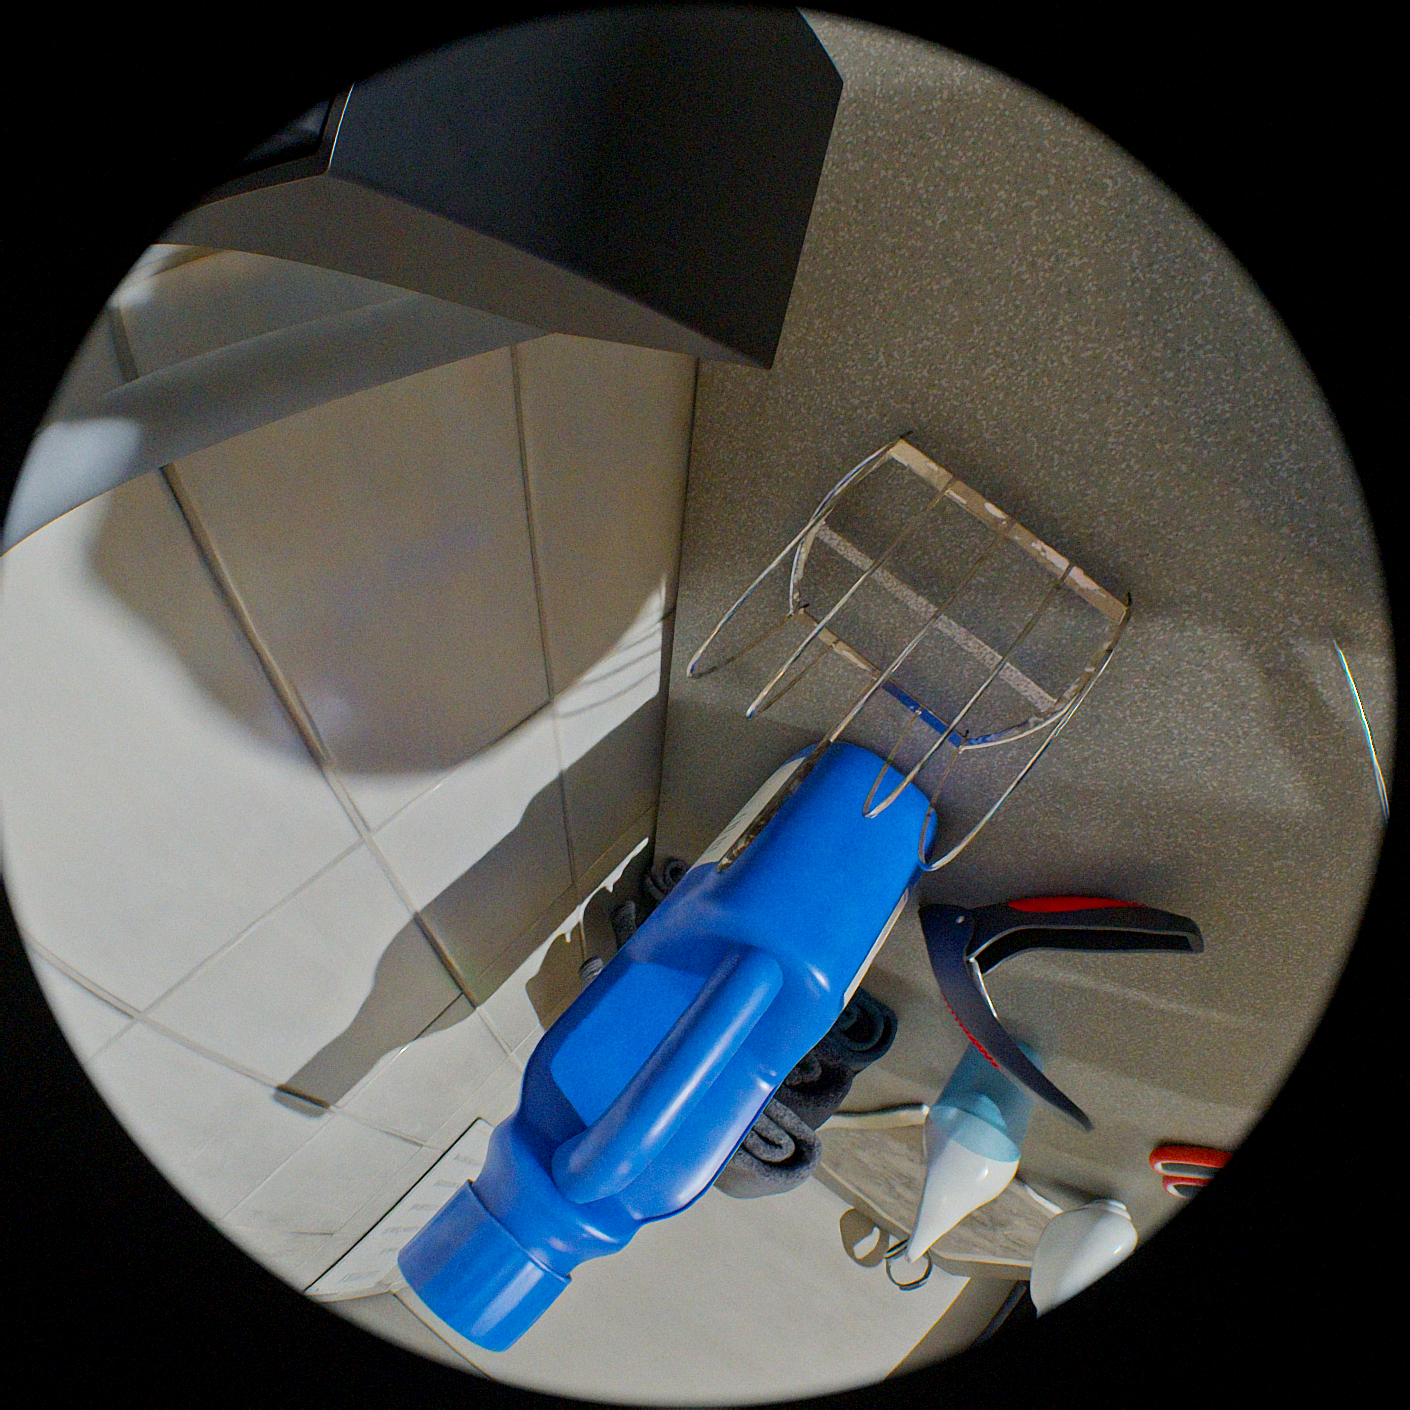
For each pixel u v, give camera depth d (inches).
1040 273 6.00
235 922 7.94
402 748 9.07
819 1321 29.76
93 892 5.89
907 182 6.24
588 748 13.96
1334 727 6.37
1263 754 7.19
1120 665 7.90
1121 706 8.20
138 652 5.30
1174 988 10.17
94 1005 6.38
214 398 3.80
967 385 7.20
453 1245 7.64
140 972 6.88
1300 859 7.46
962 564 8.59
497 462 7.77
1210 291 5.04
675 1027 8.45
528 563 9.23
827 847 10.13
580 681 12.23
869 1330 29.36
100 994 6.51
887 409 8.00
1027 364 6.64
